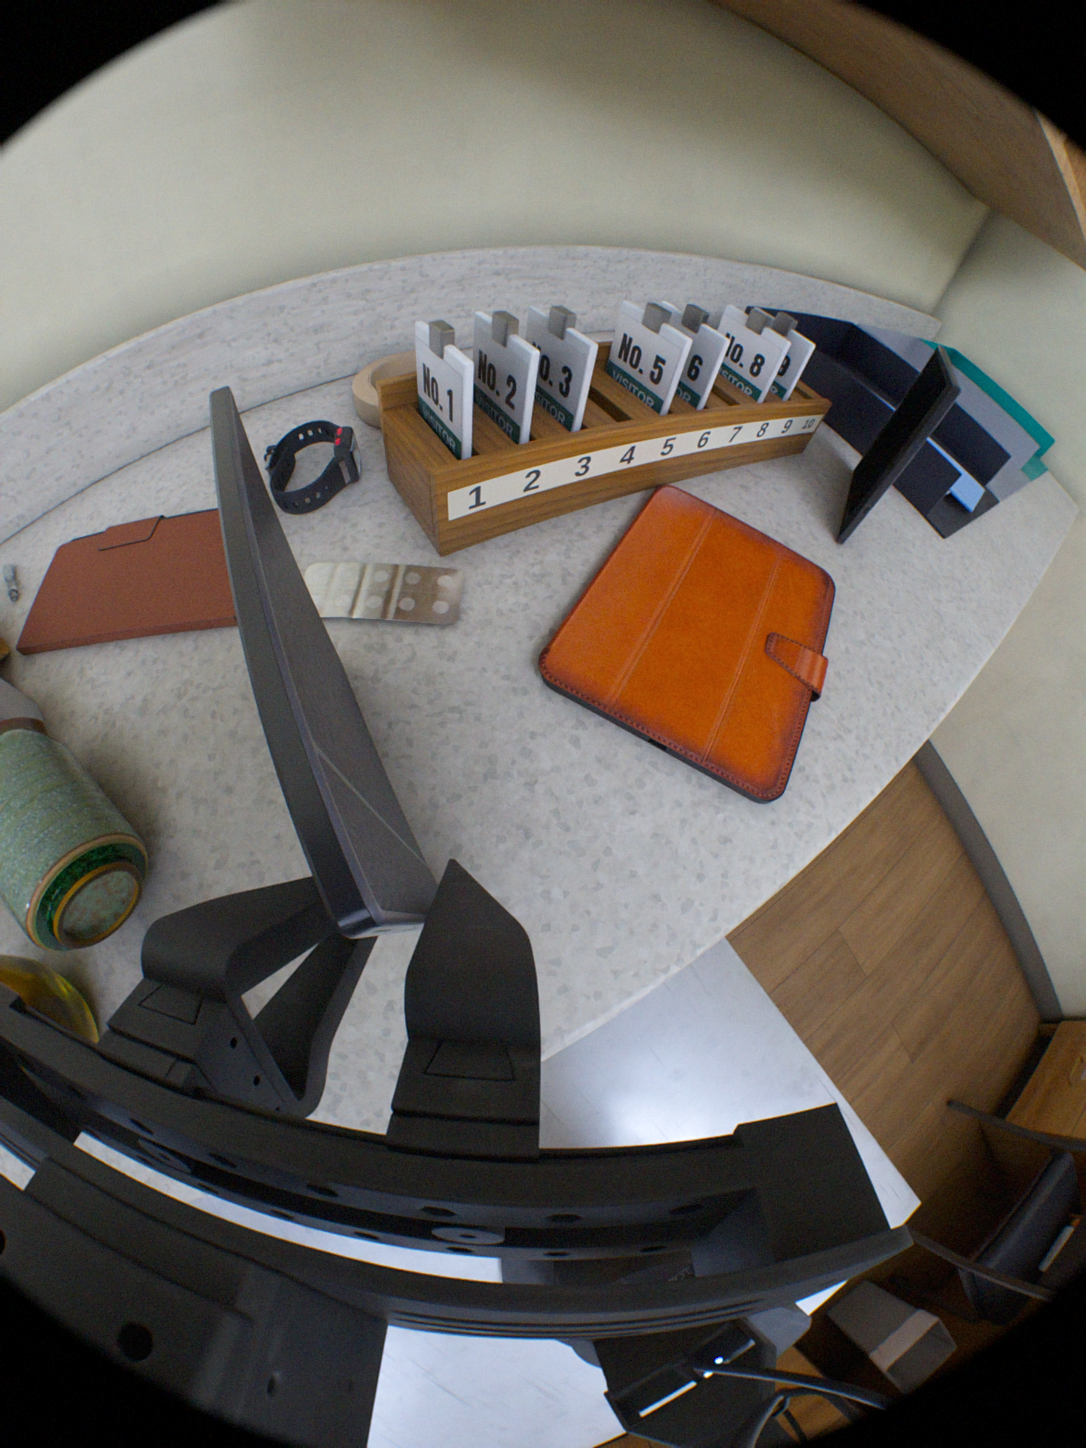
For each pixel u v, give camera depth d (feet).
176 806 0.642
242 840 0.639
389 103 0.536
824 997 3.257
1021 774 3.134
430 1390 0.468
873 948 3.456
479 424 0.792
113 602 0.739
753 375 0.950
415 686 0.775
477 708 0.772
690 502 0.996
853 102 0.661
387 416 0.784
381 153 0.664
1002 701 3.139
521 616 0.853
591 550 0.938
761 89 0.649
